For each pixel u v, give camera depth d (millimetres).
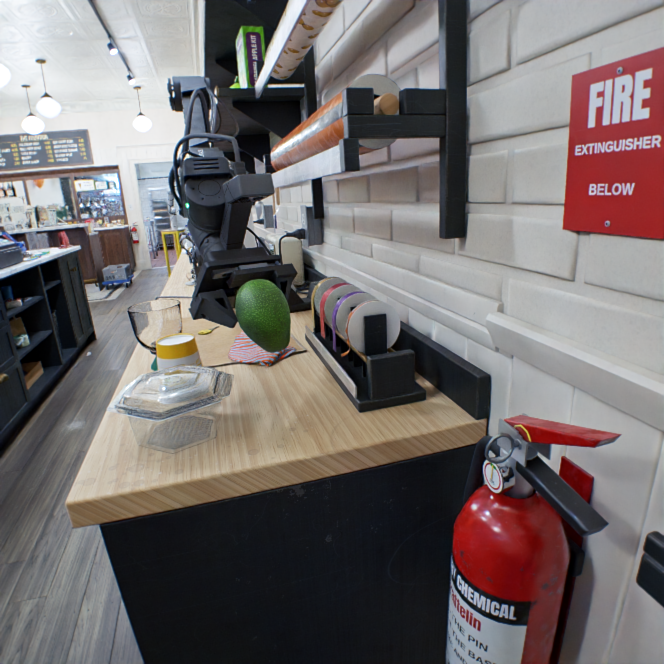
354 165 486
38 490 1954
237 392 674
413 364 588
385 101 484
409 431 535
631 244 331
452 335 621
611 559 386
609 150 332
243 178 460
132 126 8132
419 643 641
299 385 686
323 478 513
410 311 747
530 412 476
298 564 536
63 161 7951
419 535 577
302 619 563
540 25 380
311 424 566
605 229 348
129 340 4164
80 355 3814
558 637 463
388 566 578
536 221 430
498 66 445
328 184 1123
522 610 374
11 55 5086
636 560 359
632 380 325
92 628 1272
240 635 543
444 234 542
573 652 447
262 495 494
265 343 524
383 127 483
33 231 6308
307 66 1076
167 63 6088
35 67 5628
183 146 533
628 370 331
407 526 566
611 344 362
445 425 543
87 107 7811
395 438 524
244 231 540
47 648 1206
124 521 457
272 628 554
